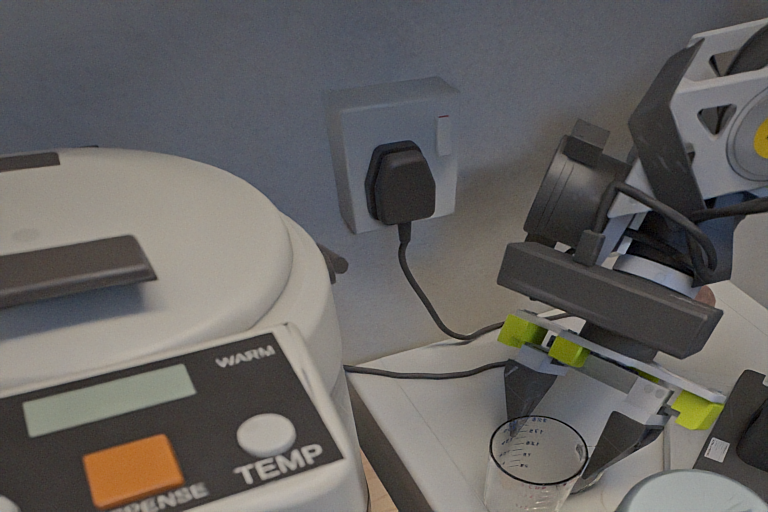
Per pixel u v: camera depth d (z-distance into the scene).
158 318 0.199
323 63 0.338
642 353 0.343
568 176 0.299
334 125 0.354
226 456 0.165
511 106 0.411
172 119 0.328
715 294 0.611
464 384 0.513
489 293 0.568
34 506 0.152
